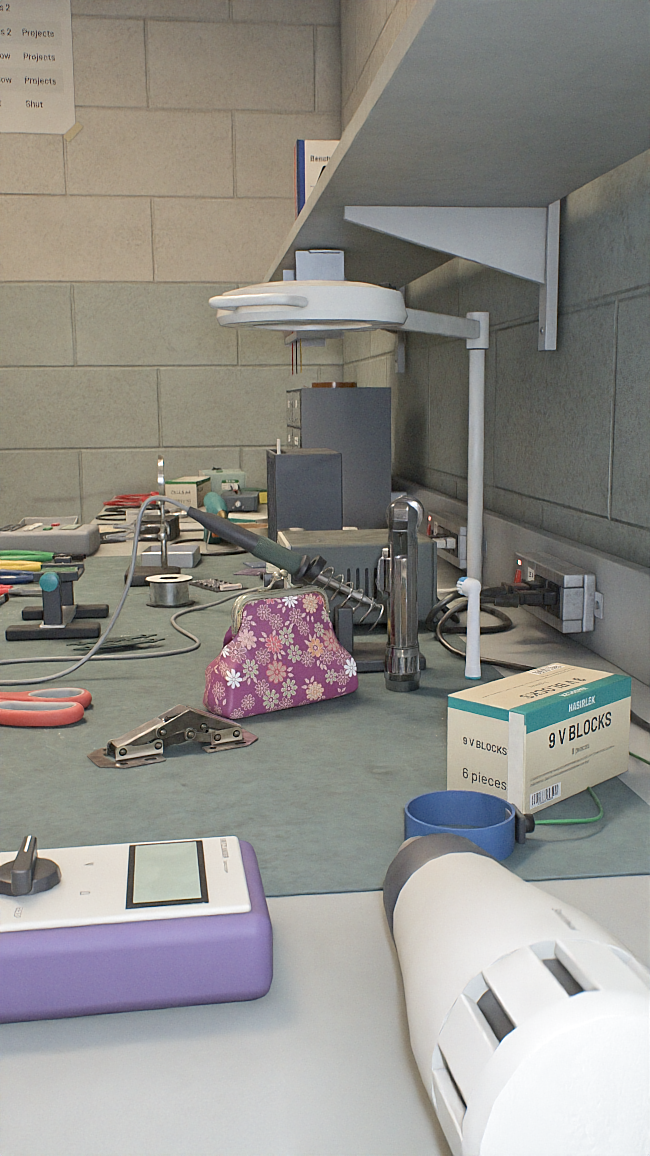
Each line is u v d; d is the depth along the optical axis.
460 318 1.163
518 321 1.300
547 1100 0.271
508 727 0.610
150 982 0.418
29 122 2.658
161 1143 0.350
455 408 1.627
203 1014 0.422
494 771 0.621
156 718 0.735
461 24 0.579
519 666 0.944
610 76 0.675
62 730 0.784
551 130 0.808
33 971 0.410
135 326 2.764
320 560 0.947
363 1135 0.352
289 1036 0.407
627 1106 0.273
